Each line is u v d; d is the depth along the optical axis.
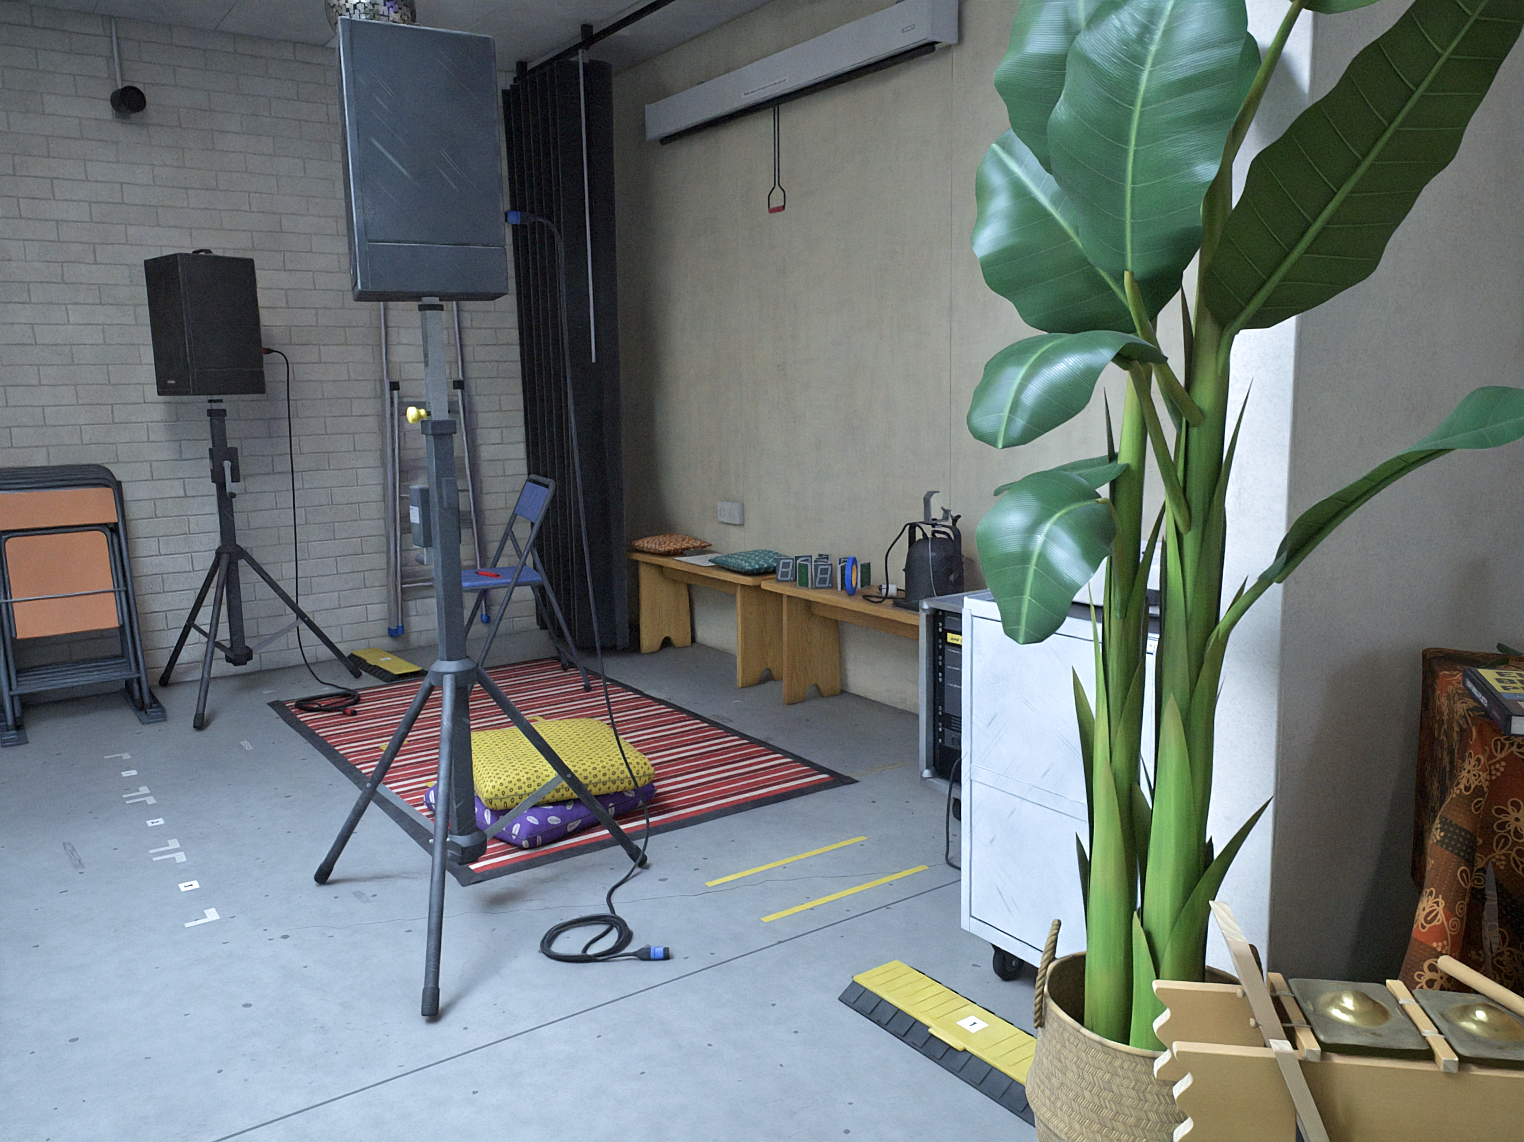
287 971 2.424
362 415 5.126
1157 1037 1.390
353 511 5.151
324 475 5.065
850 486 4.320
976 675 2.215
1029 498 1.505
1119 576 1.538
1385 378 1.769
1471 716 1.502
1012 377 1.310
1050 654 2.059
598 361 4.904
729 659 5.013
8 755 3.917
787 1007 2.239
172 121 4.599
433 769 3.650
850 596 3.988
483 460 5.457
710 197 4.879
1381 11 1.652
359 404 5.114
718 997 2.281
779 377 4.612
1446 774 1.644
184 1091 2.023
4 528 4.244
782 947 2.474
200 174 4.672
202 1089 2.027
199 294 4.183
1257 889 1.767
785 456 4.634
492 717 4.202
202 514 4.814
